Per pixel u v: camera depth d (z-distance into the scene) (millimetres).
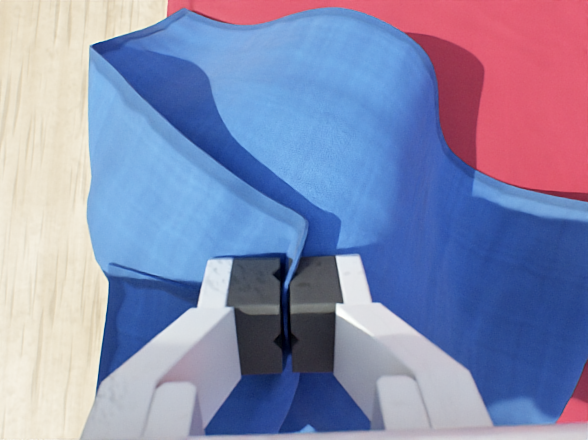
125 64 126
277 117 102
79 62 152
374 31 113
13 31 151
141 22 153
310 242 98
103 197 102
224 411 102
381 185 105
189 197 94
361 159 103
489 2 160
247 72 116
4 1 151
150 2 154
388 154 107
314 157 100
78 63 152
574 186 160
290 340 94
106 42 127
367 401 81
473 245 154
